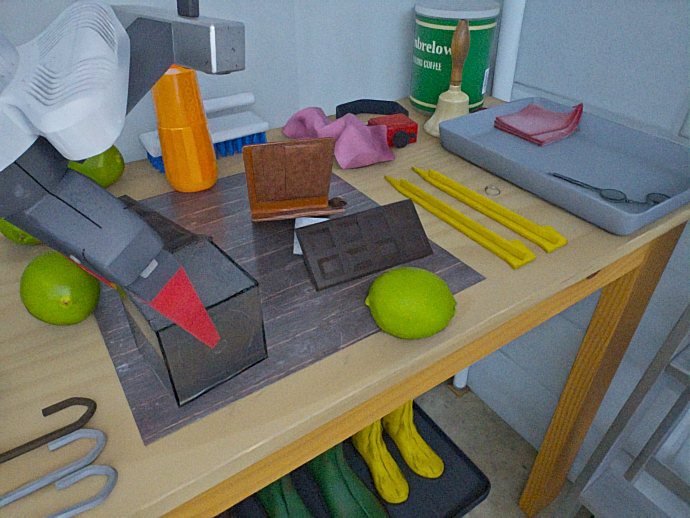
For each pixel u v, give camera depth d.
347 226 0.481
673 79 0.703
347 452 1.206
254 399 0.364
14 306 0.447
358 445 1.161
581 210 0.557
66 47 0.204
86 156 0.190
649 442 0.843
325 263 0.463
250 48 0.729
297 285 0.469
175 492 0.310
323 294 0.458
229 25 0.263
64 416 0.352
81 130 0.181
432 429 1.259
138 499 0.304
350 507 1.040
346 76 0.845
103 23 0.217
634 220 0.515
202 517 0.393
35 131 0.204
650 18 0.702
